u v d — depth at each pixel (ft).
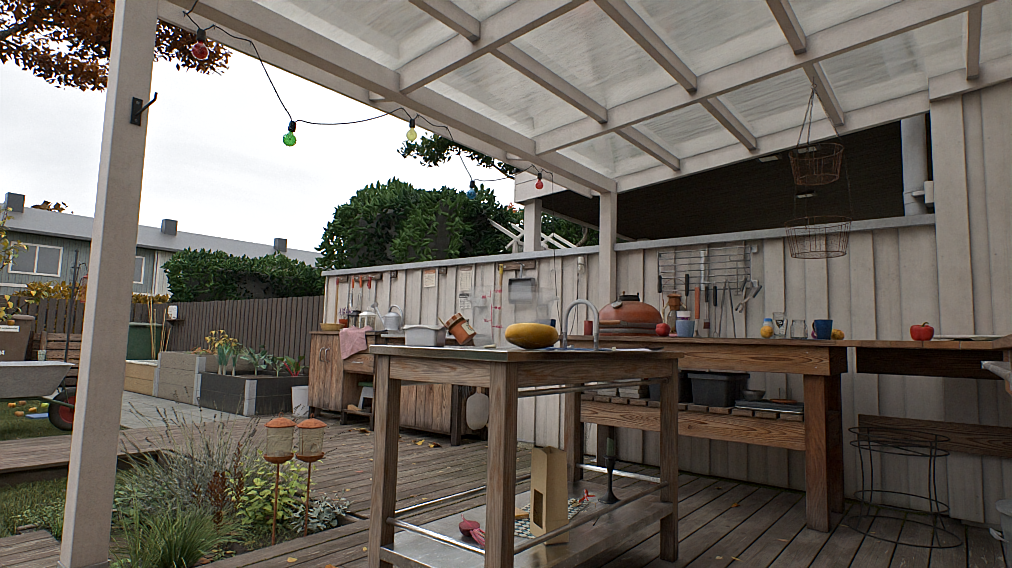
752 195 18.075
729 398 10.019
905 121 10.976
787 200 18.774
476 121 10.085
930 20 7.558
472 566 5.143
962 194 9.618
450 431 14.978
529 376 5.073
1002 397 9.063
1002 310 9.160
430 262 17.977
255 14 6.925
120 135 5.737
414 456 13.465
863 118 10.965
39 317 28.593
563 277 15.035
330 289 21.501
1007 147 9.309
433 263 17.887
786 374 11.432
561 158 12.239
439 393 15.323
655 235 23.355
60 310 29.273
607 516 6.736
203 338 27.814
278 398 20.150
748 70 8.955
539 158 11.587
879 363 9.912
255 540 8.428
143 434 15.323
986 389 9.247
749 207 19.492
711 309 12.516
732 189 17.373
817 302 11.159
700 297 12.621
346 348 17.813
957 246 9.595
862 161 15.227
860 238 10.803
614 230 13.995
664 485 7.351
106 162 5.697
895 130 13.192
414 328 5.807
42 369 14.808
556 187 16.631
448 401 15.087
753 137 12.057
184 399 22.394
